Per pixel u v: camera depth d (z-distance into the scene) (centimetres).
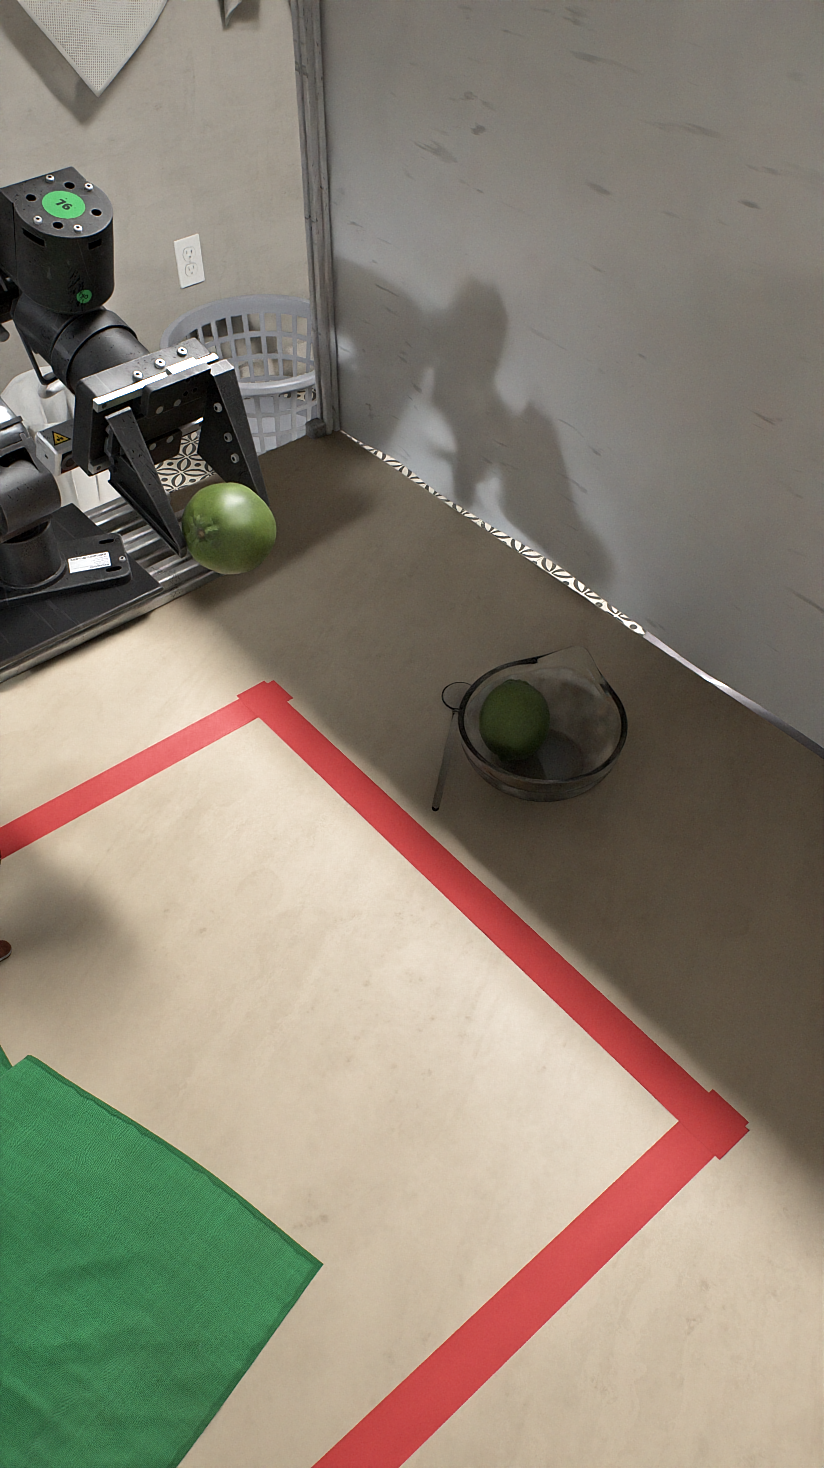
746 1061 80.5
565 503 113.9
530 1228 72.4
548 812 96.4
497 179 99.8
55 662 109.0
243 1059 80.4
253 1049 81.0
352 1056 80.6
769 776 99.3
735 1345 67.7
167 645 110.8
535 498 117.2
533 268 101.6
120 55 224.0
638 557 108.5
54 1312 68.7
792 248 80.6
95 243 71.6
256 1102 78.2
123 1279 70.0
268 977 85.1
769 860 92.9
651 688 107.0
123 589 111.1
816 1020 82.8
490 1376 66.5
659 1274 70.5
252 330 293.7
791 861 92.9
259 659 109.5
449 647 110.8
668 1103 78.3
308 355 284.5
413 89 101.8
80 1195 73.4
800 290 81.7
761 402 88.8
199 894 90.3
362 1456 63.7
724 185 82.1
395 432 131.0
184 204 260.5
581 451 108.2
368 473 131.7
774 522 93.7
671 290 90.2
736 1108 78.1
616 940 87.5
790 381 85.9
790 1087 79.2
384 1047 81.1
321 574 118.6
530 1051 81.0
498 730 95.7
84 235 69.6
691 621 106.6
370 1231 72.2
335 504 127.4
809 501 90.2
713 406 92.6
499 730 95.6
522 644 111.2
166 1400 65.4
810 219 78.5
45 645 105.9
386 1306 69.1
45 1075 78.9
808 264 80.2
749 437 91.3
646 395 97.6
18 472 100.4
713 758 100.8
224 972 85.3
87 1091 78.7
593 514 111.1
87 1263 70.7
